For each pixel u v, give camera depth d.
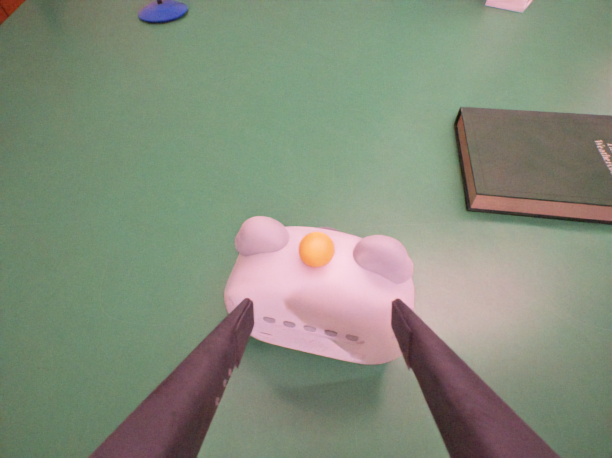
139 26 0.620
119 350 0.262
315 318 0.185
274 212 0.340
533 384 0.237
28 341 0.269
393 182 0.359
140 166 0.389
